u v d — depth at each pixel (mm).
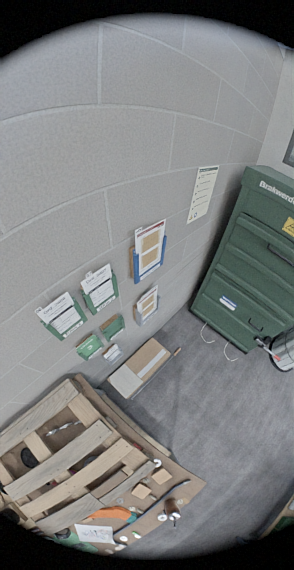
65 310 463
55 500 294
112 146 298
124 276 684
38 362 544
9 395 479
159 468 559
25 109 127
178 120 353
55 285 431
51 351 578
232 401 1382
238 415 1287
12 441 440
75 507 293
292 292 901
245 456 1002
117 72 161
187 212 751
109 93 194
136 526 302
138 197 471
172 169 490
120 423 705
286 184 630
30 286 363
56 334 475
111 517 326
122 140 303
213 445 1112
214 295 1520
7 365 411
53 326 456
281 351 1520
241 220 911
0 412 466
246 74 306
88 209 372
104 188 366
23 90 99
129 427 696
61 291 462
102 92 185
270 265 960
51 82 116
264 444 1054
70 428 649
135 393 1420
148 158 393
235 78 307
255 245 966
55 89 131
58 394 650
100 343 771
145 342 1730
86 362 897
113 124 258
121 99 219
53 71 100
